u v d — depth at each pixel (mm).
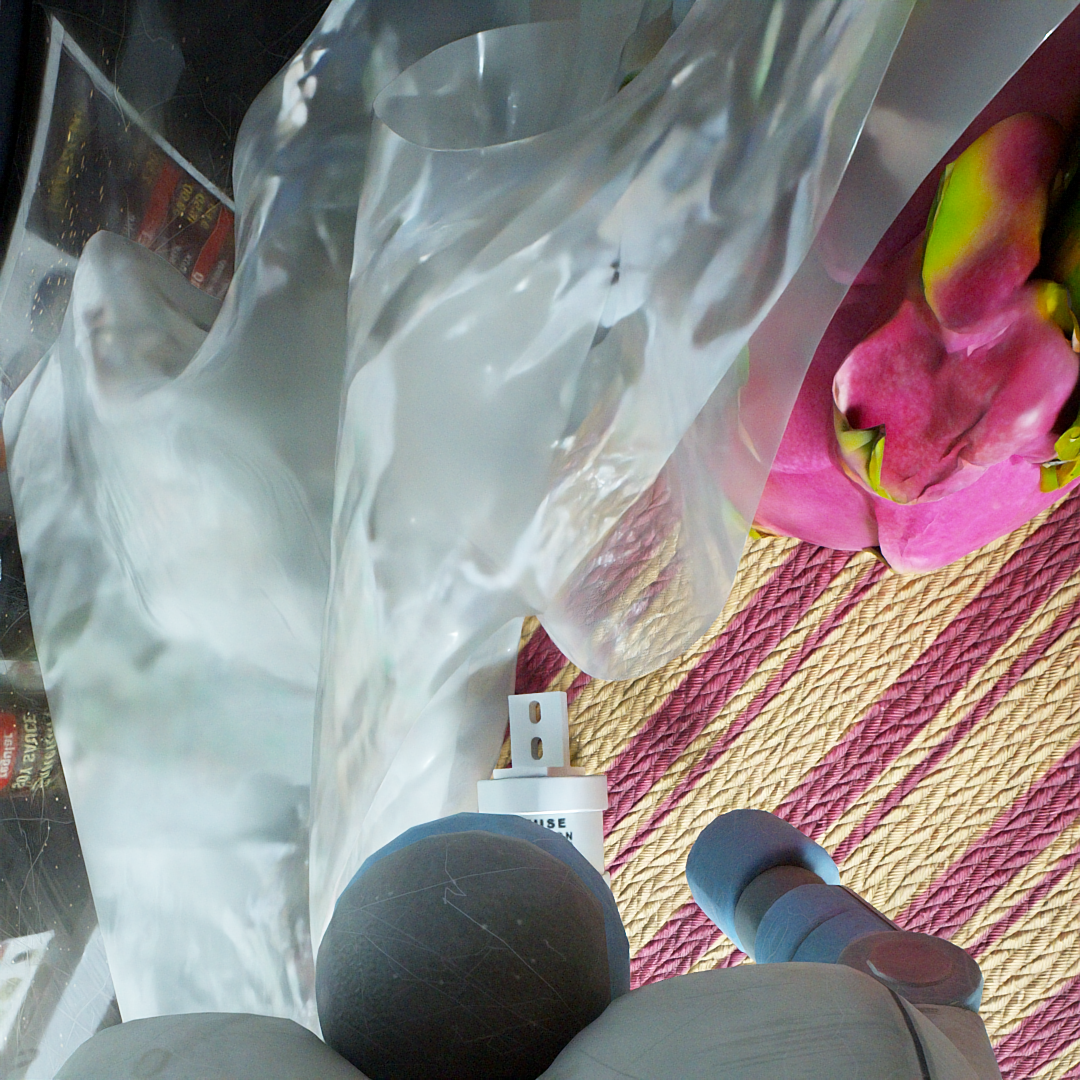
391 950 58
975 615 154
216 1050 58
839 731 175
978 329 76
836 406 92
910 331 82
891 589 161
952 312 76
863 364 88
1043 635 148
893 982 115
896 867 176
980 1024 108
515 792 186
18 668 304
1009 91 76
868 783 174
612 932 66
